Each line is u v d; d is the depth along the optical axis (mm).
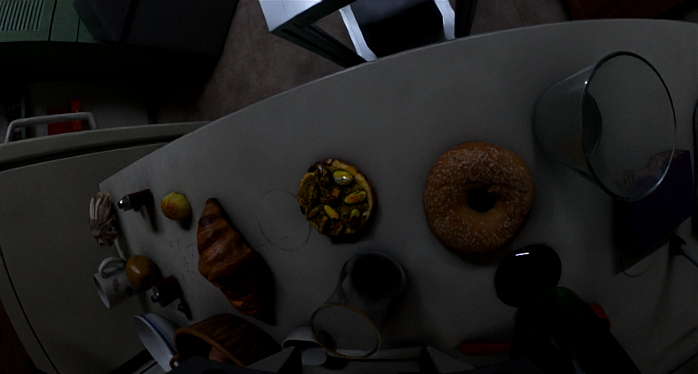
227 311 340
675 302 121
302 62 1172
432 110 203
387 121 217
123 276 409
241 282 263
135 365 495
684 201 102
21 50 484
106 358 394
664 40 104
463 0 484
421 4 732
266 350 290
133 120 1459
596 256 168
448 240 190
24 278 261
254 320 322
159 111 1604
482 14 873
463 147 183
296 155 252
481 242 182
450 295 223
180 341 308
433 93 201
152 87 1606
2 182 246
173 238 355
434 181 190
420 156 213
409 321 242
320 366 298
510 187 169
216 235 266
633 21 118
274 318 306
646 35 114
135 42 828
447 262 220
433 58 195
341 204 231
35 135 781
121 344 454
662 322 129
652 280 140
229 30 1285
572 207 173
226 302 336
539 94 171
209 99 1406
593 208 166
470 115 194
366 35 811
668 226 112
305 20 413
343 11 929
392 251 236
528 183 167
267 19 403
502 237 180
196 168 306
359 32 914
